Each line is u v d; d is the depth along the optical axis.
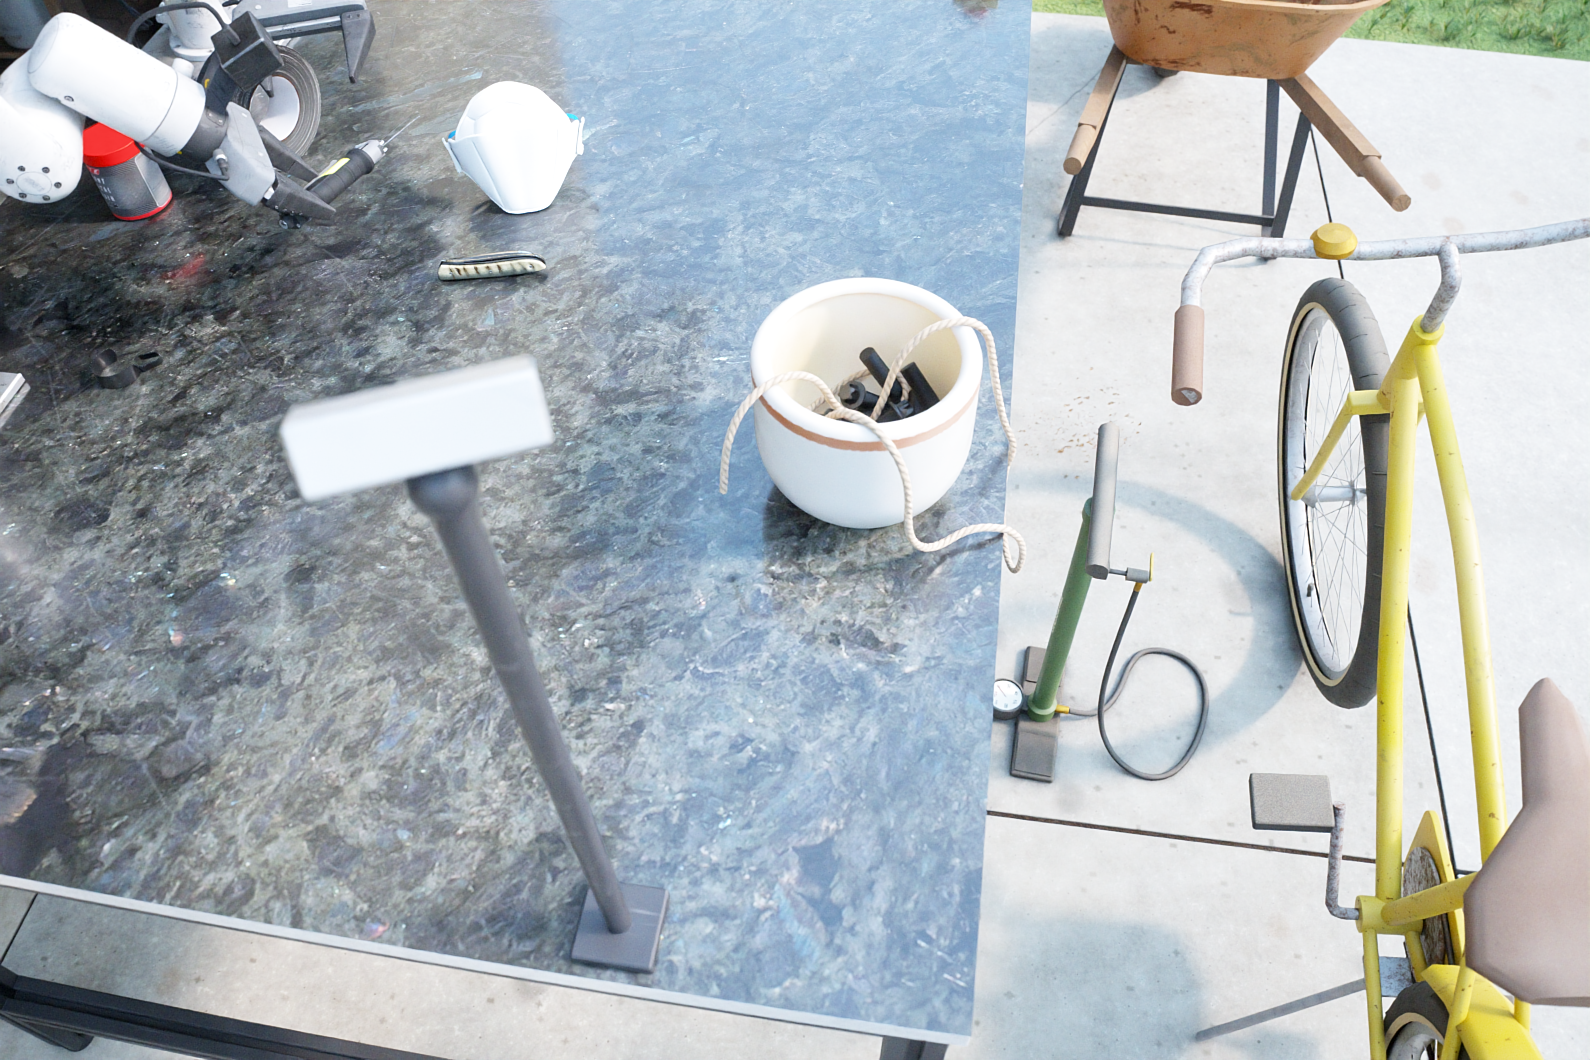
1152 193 2.824
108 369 1.221
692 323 1.244
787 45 1.581
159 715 0.964
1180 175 2.867
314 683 0.981
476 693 0.973
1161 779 1.881
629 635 1.005
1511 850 0.896
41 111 0.996
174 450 1.147
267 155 1.114
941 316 1.008
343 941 0.857
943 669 0.979
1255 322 2.540
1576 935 0.836
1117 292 2.605
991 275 1.282
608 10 1.650
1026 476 2.282
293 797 0.917
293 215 1.165
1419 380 1.308
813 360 1.089
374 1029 1.668
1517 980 0.830
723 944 0.842
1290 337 1.952
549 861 0.883
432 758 0.937
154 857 0.888
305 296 1.285
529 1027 1.668
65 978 1.714
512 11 1.655
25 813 0.911
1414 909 1.303
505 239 1.337
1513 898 0.870
